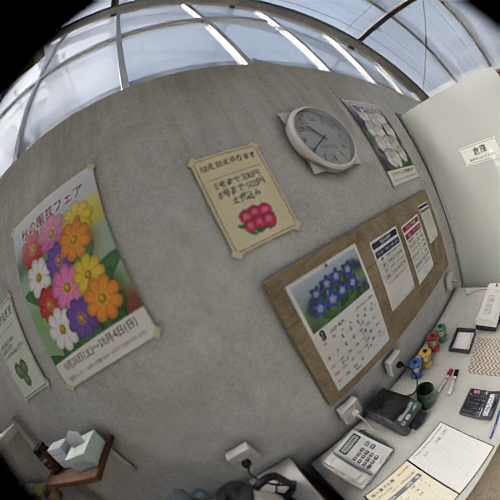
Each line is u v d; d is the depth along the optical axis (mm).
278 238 567
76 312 332
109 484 265
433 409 530
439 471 288
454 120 660
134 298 405
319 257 601
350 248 652
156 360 423
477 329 696
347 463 467
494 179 648
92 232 357
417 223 855
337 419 642
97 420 320
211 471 443
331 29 739
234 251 510
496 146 519
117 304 386
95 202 357
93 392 333
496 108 363
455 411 454
